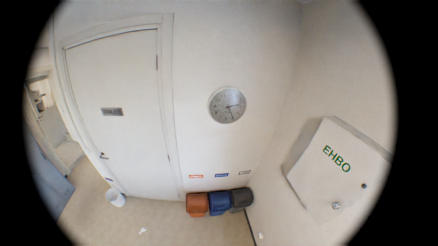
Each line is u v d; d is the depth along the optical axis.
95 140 0.744
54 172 0.631
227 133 0.861
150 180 1.073
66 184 0.785
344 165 0.237
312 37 0.457
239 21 0.505
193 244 0.851
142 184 1.111
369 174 0.128
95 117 0.648
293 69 0.671
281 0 0.431
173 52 0.553
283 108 0.819
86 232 0.511
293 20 0.498
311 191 0.363
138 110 0.682
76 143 1.844
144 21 0.431
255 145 0.974
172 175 1.049
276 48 0.593
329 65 0.392
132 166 0.938
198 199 1.065
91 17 0.330
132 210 1.087
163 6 0.418
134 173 0.996
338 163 0.266
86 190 1.038
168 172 1.019
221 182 1.218
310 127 0.553
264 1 0.442
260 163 1.109
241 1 0.444
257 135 0.917
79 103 0.567
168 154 0.886
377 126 0.163
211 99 0.676
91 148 0.765
